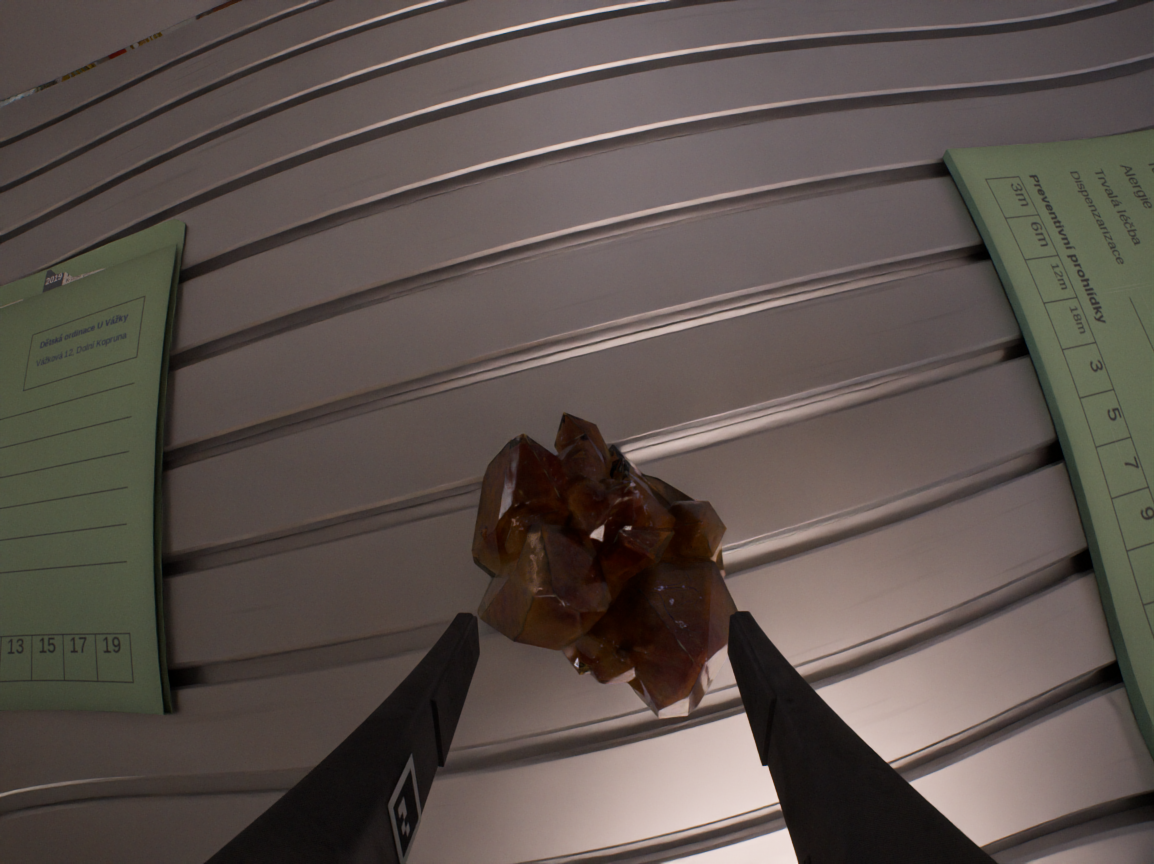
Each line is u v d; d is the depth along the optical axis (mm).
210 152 319
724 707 227
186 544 252
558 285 270
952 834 65
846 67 296
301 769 222
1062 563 226
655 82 300
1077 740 194
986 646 210
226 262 304
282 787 230
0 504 261
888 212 268
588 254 273
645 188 281
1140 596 200
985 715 202
